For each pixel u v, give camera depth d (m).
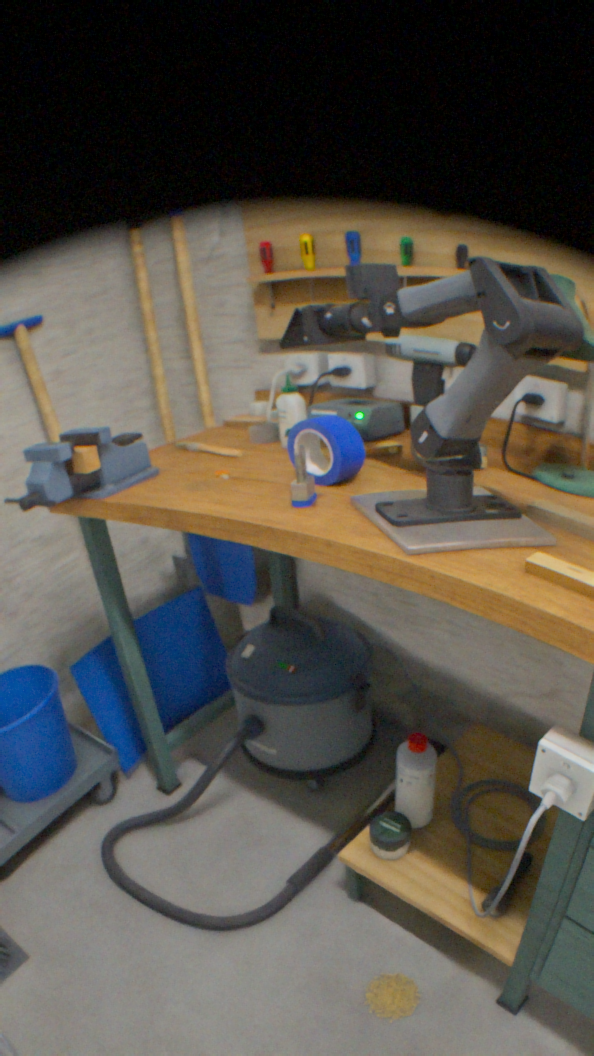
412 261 0.687
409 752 1.258
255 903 1.528
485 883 1.313
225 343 1.119
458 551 0.697
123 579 1.756
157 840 1.659
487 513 0.722
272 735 1.516
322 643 1.395
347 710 1.475
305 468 0.777
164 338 1.178
